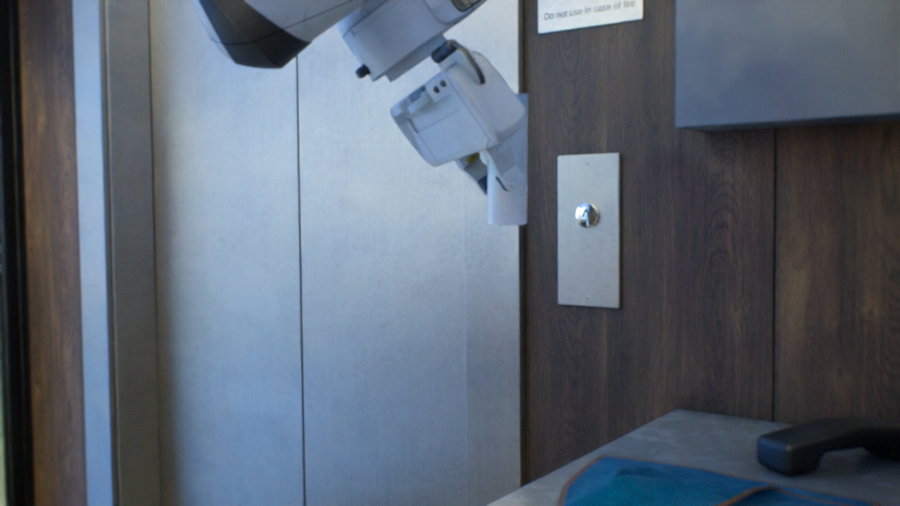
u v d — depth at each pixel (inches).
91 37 70.06
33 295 78.12
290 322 64.33
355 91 59.57
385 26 28.83
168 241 72.47
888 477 31.76
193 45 69.45
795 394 39.60
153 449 73.88
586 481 31.35
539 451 47.72
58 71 74.11
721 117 37.67
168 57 71.39
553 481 31.69
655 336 43.46
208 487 70.82
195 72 69.46
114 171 70.38
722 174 41.12
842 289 38.23
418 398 57.51
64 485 76.48
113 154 70.28
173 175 71.69
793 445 31.82
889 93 33.78
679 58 38.65
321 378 62.70
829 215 38.41
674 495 28.31
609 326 44.91
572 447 46.50
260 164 65.47
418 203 56.79
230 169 67.50
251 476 67.65
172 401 73.12
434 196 55.99
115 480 71.48
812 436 32.29
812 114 35.48
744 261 40.69
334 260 61.43
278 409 65.51
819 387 38.98
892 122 36.77
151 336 73.50
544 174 46.76
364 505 60.78
